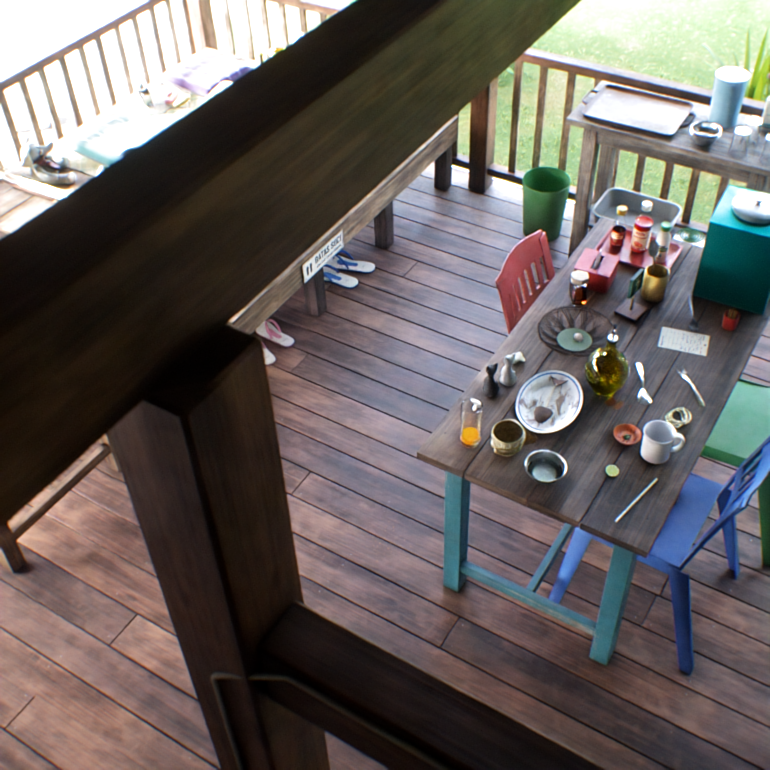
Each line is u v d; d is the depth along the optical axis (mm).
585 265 3300
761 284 3134
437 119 874
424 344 4263
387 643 3209
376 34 765
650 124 4023
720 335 3141
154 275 611
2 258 568
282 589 868
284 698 900
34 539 3566
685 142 3921
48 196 4279
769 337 4223
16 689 3133
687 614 2953
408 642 3209
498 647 3184
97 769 2934
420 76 819
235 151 645
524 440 2758
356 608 3309
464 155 5109
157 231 599
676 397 2947
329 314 4432
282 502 808
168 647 3225
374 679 836
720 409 2904
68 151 4724
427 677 835
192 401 648
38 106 5630
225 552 753
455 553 3193
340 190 771
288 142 686
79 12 6926
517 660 3148
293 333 4344
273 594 855
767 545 3326
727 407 3352
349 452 3821
